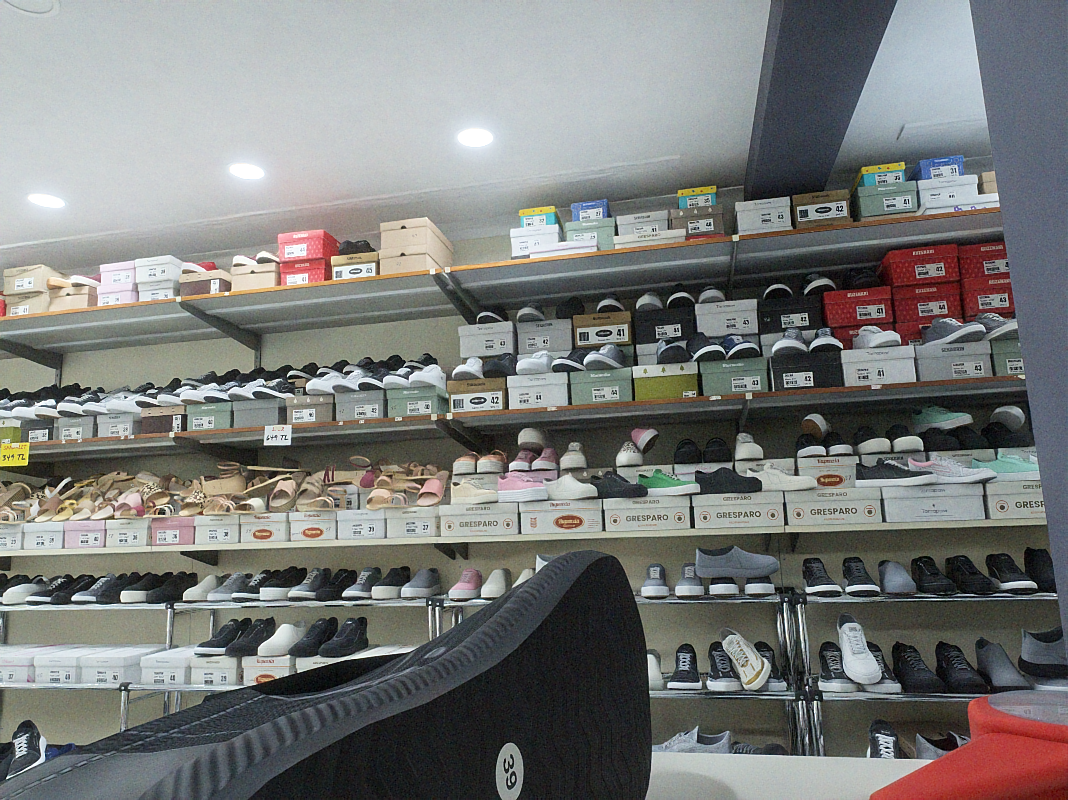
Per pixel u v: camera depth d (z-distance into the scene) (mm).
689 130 2858
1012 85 701
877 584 2578
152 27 2187
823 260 3007
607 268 3014
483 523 2677
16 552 3108
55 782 168
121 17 2141
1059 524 669
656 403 2722
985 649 2264
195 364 3893
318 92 2534
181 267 3287
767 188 3041
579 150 2982
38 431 3320
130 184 3140
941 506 2364
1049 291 658
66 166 2973
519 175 3175
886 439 2558
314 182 3177
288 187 3214
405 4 2127
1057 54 617
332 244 3246
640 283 3216
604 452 3357
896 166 2942
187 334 3735
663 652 2693
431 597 2743
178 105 2583
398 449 3573
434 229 3161
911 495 2383
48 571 3362
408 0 2111
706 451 2687
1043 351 676
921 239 2785
